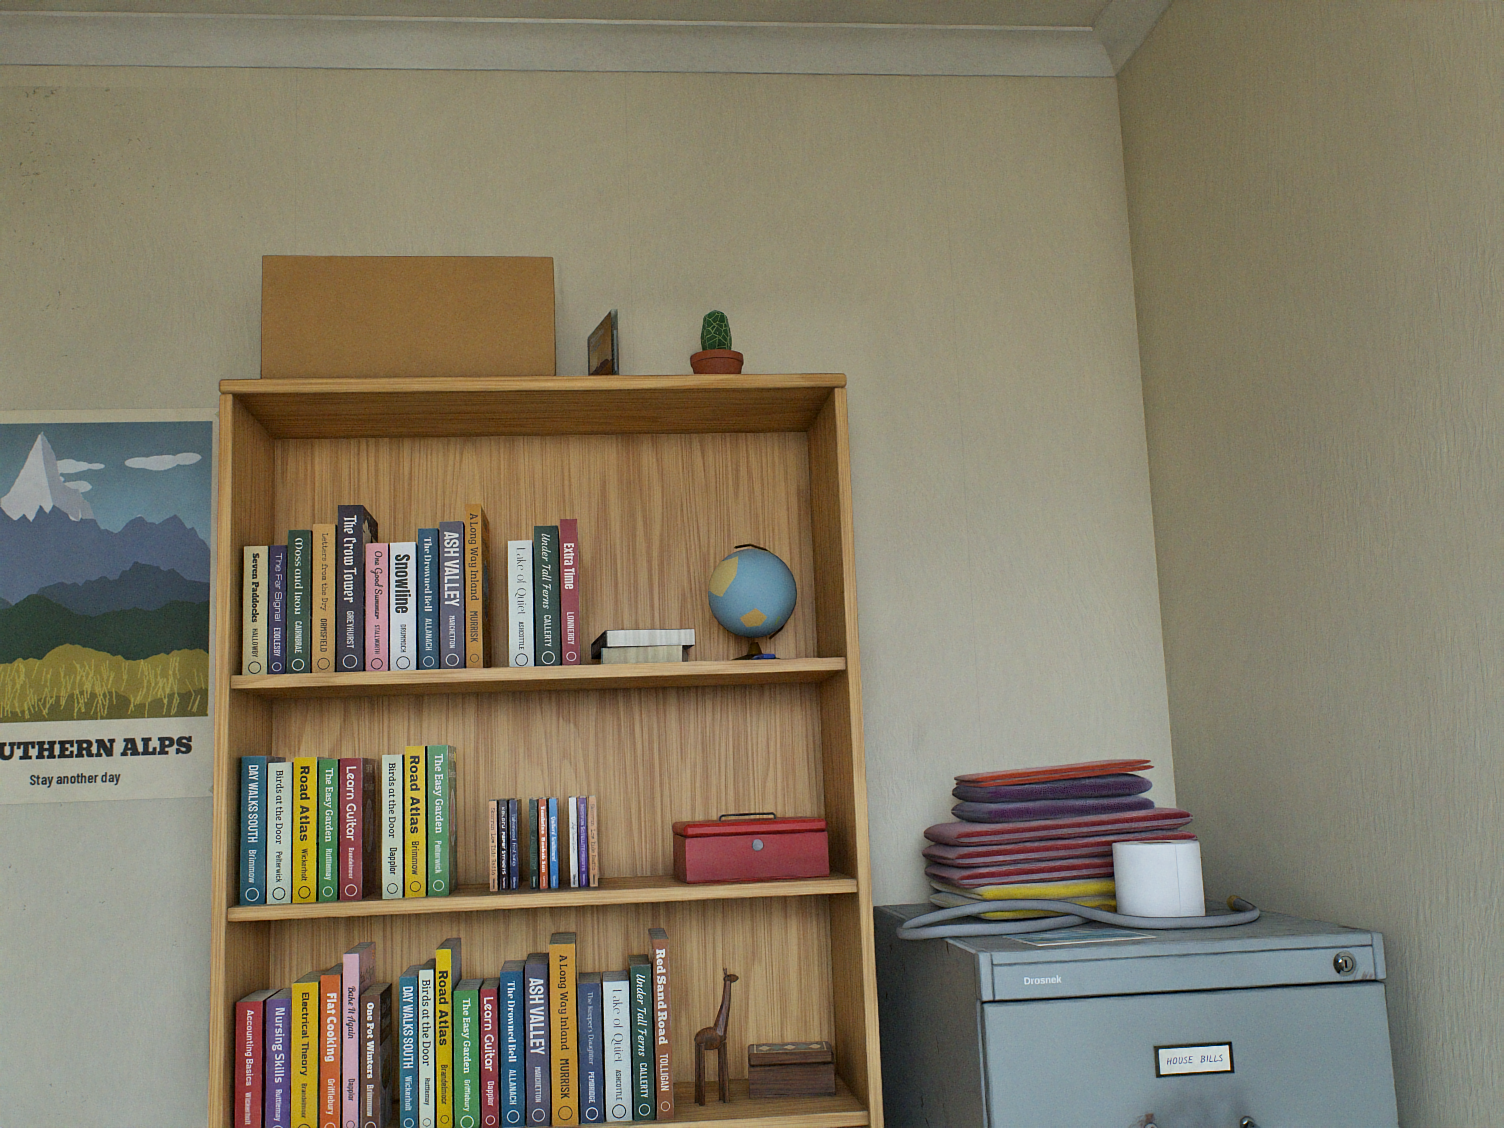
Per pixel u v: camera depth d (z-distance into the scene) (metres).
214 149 2.300
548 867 1.986
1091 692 2.305
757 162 2.386
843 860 2.049
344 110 2.330
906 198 2.402
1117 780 2.016
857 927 1.951
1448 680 1.554
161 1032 2.093
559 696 2.196
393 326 2.000
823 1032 2.159
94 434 2.211
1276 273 1.918
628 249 2.341
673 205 2.360
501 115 2.355
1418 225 1.590
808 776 2.215
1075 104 2.458
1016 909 1.877
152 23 2.275
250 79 2.323
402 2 2.260
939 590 2.306
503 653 2.198
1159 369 2.317
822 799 2.211
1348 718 1.761
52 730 2.140
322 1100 1.866
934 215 2.402
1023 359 2.379
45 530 2.183
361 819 1.929
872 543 2.307
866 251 2.381
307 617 1.952
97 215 2.265
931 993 1.822
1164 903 1.759
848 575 1.998
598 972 2.026
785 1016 2.157
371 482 2.218
